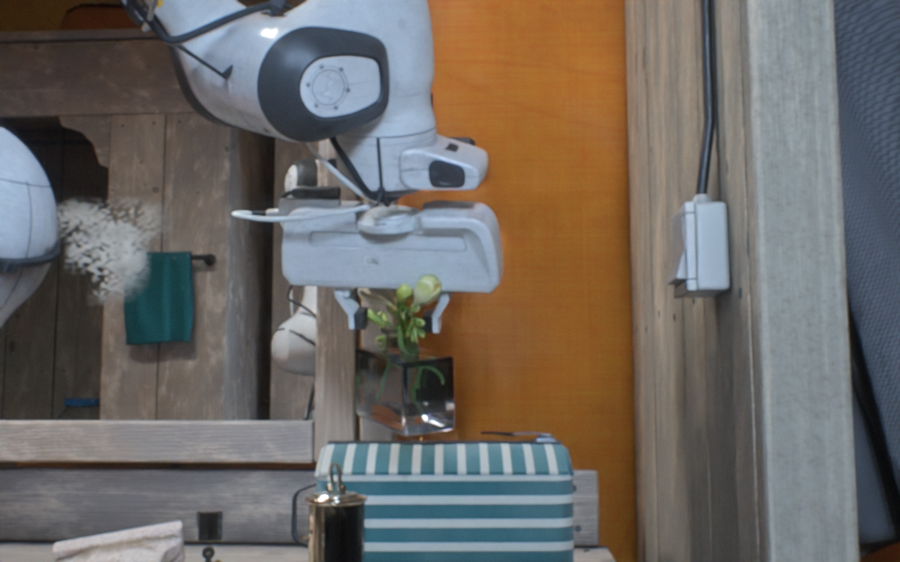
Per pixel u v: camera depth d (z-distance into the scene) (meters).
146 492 1.189
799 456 0.592
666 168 0.971
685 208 0.692
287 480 1.179
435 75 1.360
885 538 0.903
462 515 0.922
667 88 0.960
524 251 1.324
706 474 0.780
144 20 0.710
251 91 0.727
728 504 0.701
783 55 0.620
